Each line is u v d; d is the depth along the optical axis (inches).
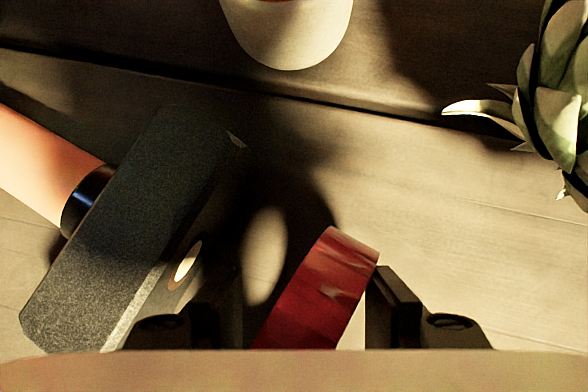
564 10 4.33
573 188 4.92
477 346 3.01
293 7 6.11
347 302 4.43
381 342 4.22
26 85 8.78
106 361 2.19
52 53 9.55
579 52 4.09
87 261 6.02
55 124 8.48
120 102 8.50
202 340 3.68
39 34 9.11
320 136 8.00
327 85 8.28
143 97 8.49
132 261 5.96
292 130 8.07
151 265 5.91
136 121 8.36
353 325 7.06
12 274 7.71
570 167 4.74
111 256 6.01
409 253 7.31
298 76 8.36
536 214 7.32
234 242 7.58
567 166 4.76
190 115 6.52
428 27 8.45
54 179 6.75
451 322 3.55
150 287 5.92
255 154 7.99
